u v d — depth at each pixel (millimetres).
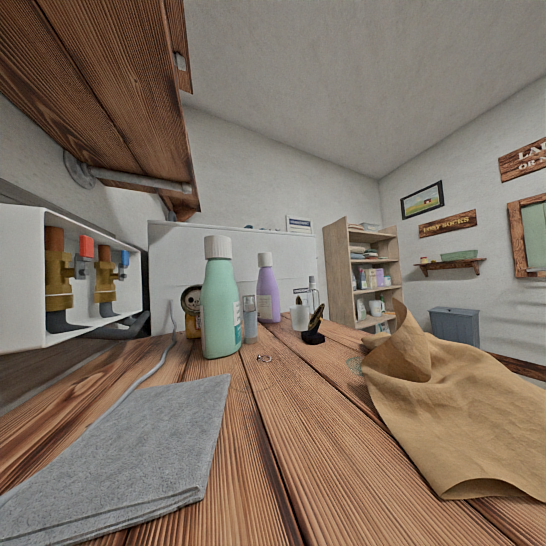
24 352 204
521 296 1299
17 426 162
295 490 97
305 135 1527
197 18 814
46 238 208
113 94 209
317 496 94
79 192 316
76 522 87
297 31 880
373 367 181
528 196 1249
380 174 2218
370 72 1082
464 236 1576
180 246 506
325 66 1035
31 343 161
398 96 1243
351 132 1530
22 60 174
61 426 158
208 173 1244
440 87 1202
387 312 1902
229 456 120
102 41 164
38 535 83
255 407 165
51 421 165
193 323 387
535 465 97
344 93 1197
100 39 163
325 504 91
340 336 337
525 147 1242
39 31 156
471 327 1362
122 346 371
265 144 1499
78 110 225
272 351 289
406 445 115
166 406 165
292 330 398
